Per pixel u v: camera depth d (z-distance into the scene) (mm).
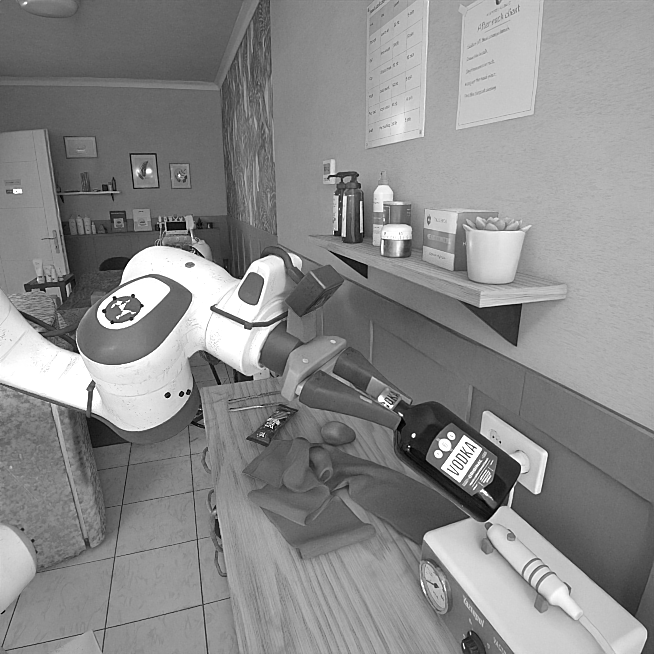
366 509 834
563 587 487
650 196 481
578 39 541
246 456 1011
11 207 4349
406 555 726
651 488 503
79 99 4547
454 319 886
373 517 816
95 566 1635
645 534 524
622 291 529
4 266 4564
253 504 852
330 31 1352
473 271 610
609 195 531
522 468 685
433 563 590
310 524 793
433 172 901
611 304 546
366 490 879
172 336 395
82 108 4581
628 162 501
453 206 848
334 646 573
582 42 536
